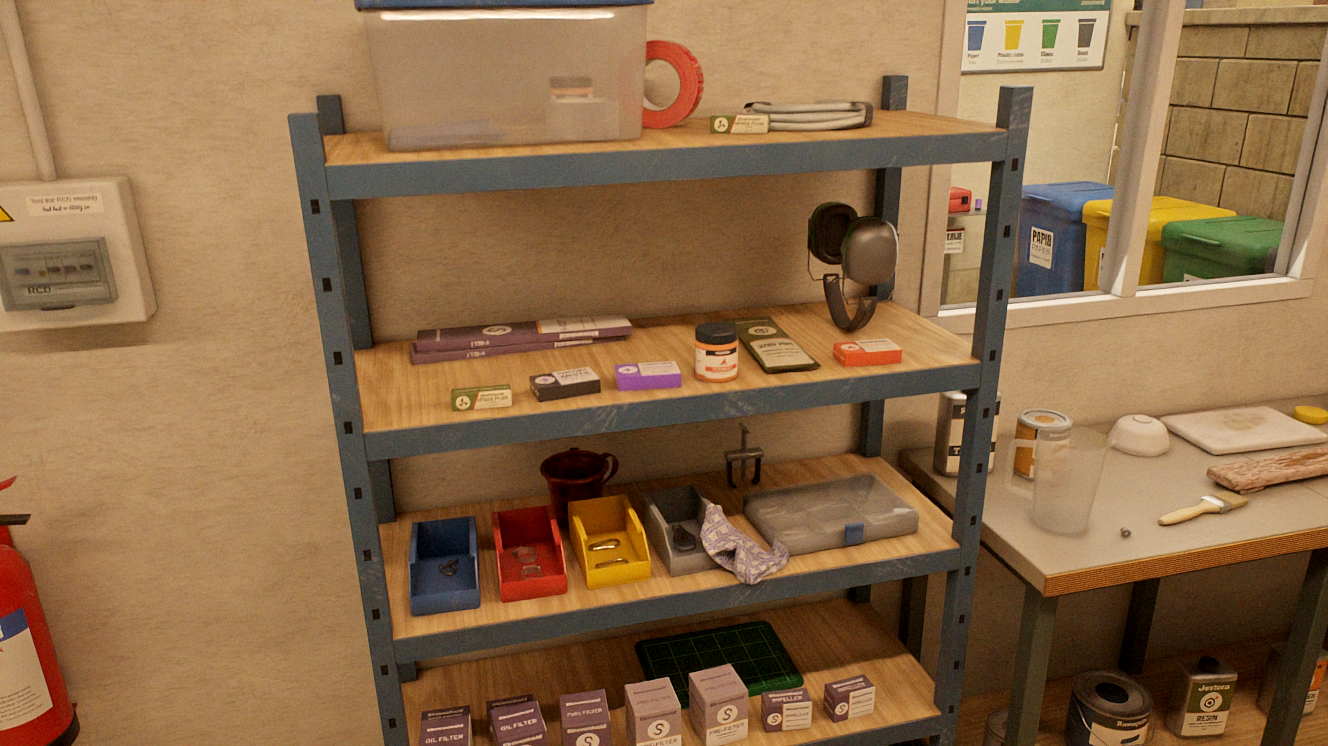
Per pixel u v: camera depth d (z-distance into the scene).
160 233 1.465
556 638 1.910
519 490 1.774
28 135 1.376
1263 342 2.114
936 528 1.632
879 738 1.679
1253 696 2.201
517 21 1.490
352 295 1.536
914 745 2.097
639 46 1.405
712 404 1.361
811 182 1.709
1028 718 1.656
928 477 1.849
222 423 1.591
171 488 1.607
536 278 1.641
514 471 1.758
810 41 1.619
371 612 1.338
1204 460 1.885
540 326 1.569
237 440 1.607
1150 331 2.022
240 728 1.799
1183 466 1.861
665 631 1.950
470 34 1.479
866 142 1.282
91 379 1.514
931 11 1.655
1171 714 2.093
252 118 1.442
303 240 1.522
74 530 1.590
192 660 1.726
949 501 1.780
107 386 1.524
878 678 1.797
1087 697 1.982
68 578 1.616
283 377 1.590
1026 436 1.801
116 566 1.629
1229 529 1.629
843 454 1.921
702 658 1.860
